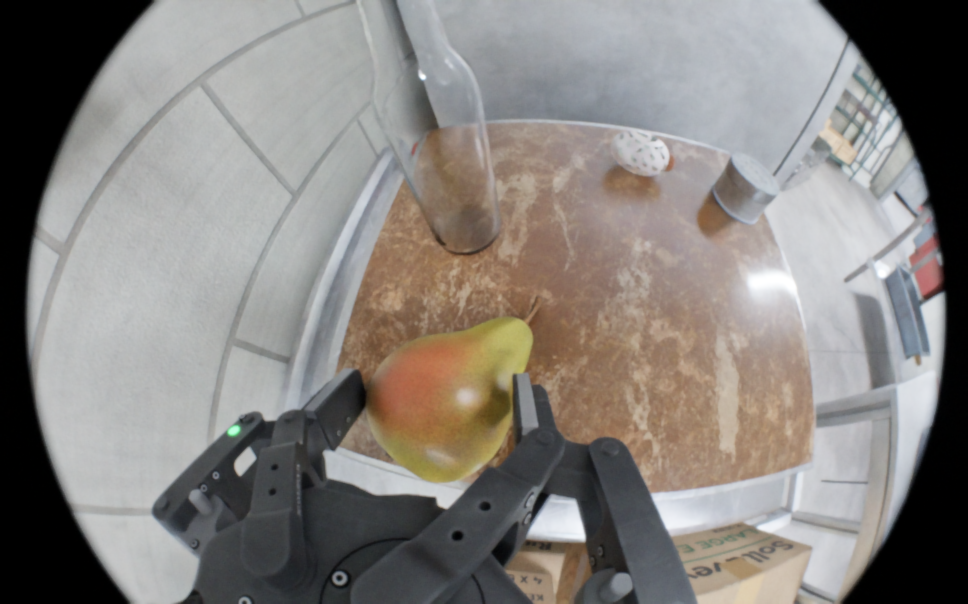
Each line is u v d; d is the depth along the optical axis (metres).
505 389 0.119
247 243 0.220
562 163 0.236
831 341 0.546
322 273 0.320
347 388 0.107
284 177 0.251
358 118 0.356
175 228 0.130
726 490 0.112
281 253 0.273
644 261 0.184
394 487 0.237
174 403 0.134
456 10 0.223
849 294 0.571
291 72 0.196
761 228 0.178
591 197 0.214
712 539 0.254
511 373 0.128
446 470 0.096
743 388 0.135
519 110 0.392
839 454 0.362
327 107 0.282
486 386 0.109
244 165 0.190
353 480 0.244
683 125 0.328
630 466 0.058
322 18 0.187
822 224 0.741
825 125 0.619
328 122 0.295
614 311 0.173
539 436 0.071
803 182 0.870
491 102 0.383
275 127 0.212
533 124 0.271
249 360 0.234
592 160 0.233
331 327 0.321
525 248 0.202
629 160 0.199
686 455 0.129
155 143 0.081
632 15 0.182
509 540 0.055
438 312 0.192
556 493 0.070
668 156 0.185
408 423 0.094
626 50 0.240
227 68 0.114
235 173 0.182
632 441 0.140
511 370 0.129
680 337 0.159
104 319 0.067
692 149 0.230
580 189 0.219
